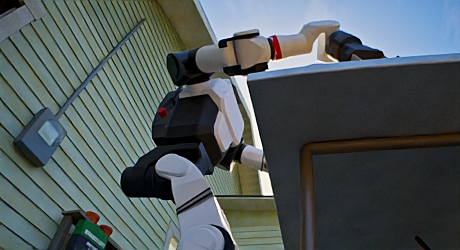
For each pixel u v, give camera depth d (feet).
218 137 3.210
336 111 1.546
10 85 4.678
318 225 2.468
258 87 1.480
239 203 14.842
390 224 2.354
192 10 11.114
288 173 1.998
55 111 5.806
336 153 1.733
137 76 9.138
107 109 7.659
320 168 1.925
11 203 4.744
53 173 5.770
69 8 6.010
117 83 8.084
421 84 1.329
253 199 14.353
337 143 1.688
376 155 1.768
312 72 1.376
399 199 2.083
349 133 1.658
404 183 1.939
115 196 7.971
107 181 7.625
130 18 8.666
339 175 1.957
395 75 1.315
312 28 2.434
